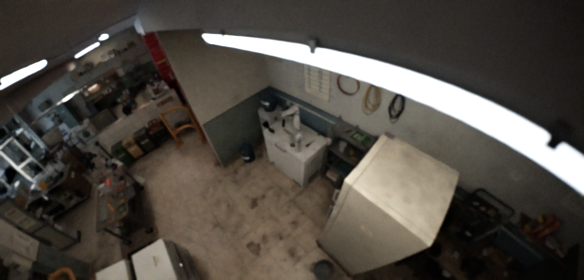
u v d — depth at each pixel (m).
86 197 3.851
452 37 0.109
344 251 1.403
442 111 0.958
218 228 2.673
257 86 3.185
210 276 2.086
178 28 1.055
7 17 0.399
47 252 1.748
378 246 0.888
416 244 0.578
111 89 8.043
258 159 3.579
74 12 0.959
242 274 2.018
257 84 3.165
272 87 3.251
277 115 3.149
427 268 1.070
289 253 2.077
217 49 2.515
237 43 0.584
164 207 3.255
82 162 4.834
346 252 1.372
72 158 4.548
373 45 0.221
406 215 0.669
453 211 1.004
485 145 0.656
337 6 0.222
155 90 5.644
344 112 2.036
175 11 0.922
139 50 8.417
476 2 0.069
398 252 0.718
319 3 0.245
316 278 1.704
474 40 0.087
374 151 1.046
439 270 0.967
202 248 2.459
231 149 3.549
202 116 2.883
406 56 0.183
